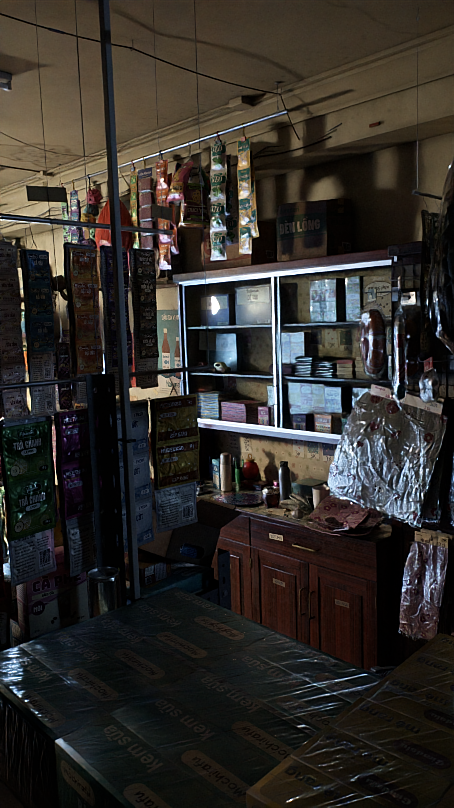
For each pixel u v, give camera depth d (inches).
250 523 135.42
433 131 115.12
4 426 46.01
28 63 108.02
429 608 105.53
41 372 74.54
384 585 116.28
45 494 48.66
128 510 50.14
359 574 117.24
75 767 27.33
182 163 152.01
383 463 107.72
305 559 125.88
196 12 92.42
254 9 92.13
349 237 130.81
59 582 52.30
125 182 167.73
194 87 121.52
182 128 143.94
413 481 104.03
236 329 158.57
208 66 111.87
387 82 111.82
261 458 157.46
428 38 102.27
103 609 45.08
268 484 152.96
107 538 51.45
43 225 203.19
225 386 163.45
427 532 109.98
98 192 163.44
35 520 47.99
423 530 110.51
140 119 139.13
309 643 127.57
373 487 108.54
